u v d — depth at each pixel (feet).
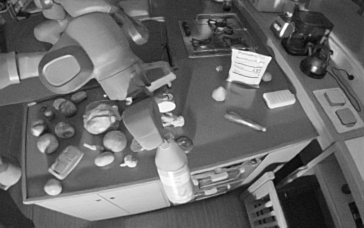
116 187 2.858
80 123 3.524
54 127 3.462
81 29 1.134
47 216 5.118
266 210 5.995
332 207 3.162
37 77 8.330
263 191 4.158
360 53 4.715
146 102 1.324
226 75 4.224
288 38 4.168
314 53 3.931
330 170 3.632
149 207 4.793
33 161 3.069
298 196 8.034
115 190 2.912
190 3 6.033
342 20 5.732
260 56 3.482
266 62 3.553
